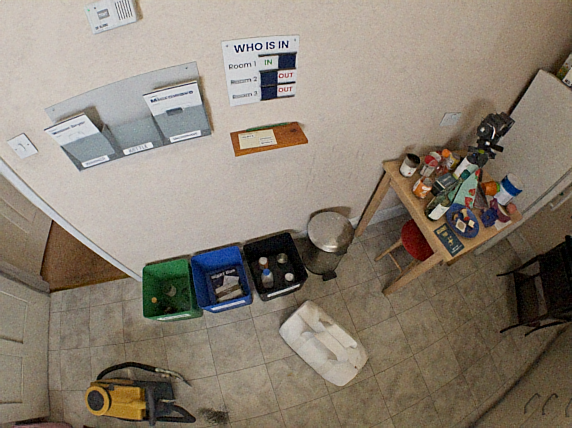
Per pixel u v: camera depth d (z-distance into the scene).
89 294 1.384
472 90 0.915
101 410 0.710
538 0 0.496
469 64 0.774
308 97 0.761
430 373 1.178
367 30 0.595
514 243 1.696
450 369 1.178
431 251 1.212
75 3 0.303
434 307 1.439
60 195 0.706
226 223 1.240
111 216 0.907
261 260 1.515
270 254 1.632
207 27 0.482
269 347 1.301
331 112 0.844
